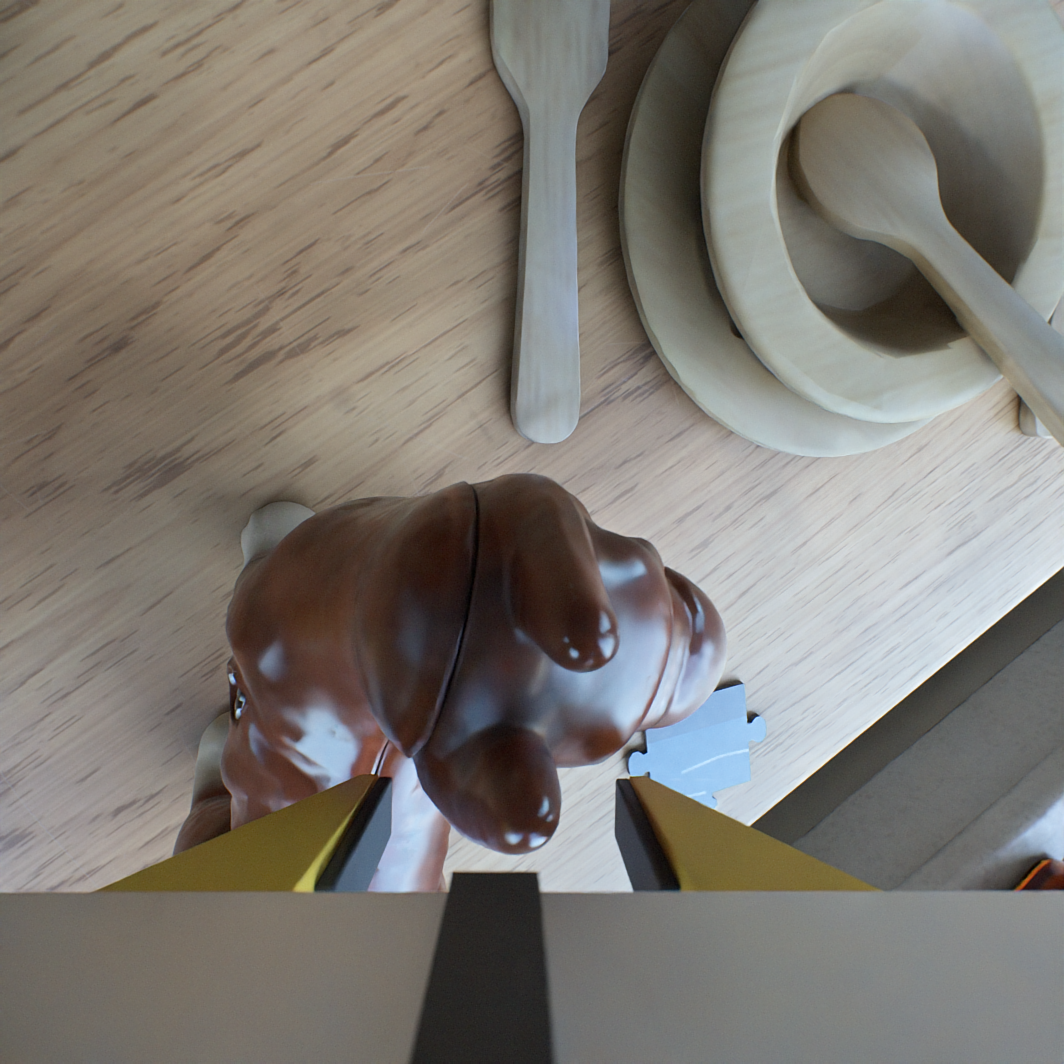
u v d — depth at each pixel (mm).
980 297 182
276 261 169
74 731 177
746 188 162
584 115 182
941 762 524
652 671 92
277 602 114
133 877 63
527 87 171
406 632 82
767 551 225
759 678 235
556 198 178
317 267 172
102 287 160
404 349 181
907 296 203
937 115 192
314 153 166
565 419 190
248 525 173
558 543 74
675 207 181
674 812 85
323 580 106
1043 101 180
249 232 166
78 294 159
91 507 168
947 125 192
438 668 80
